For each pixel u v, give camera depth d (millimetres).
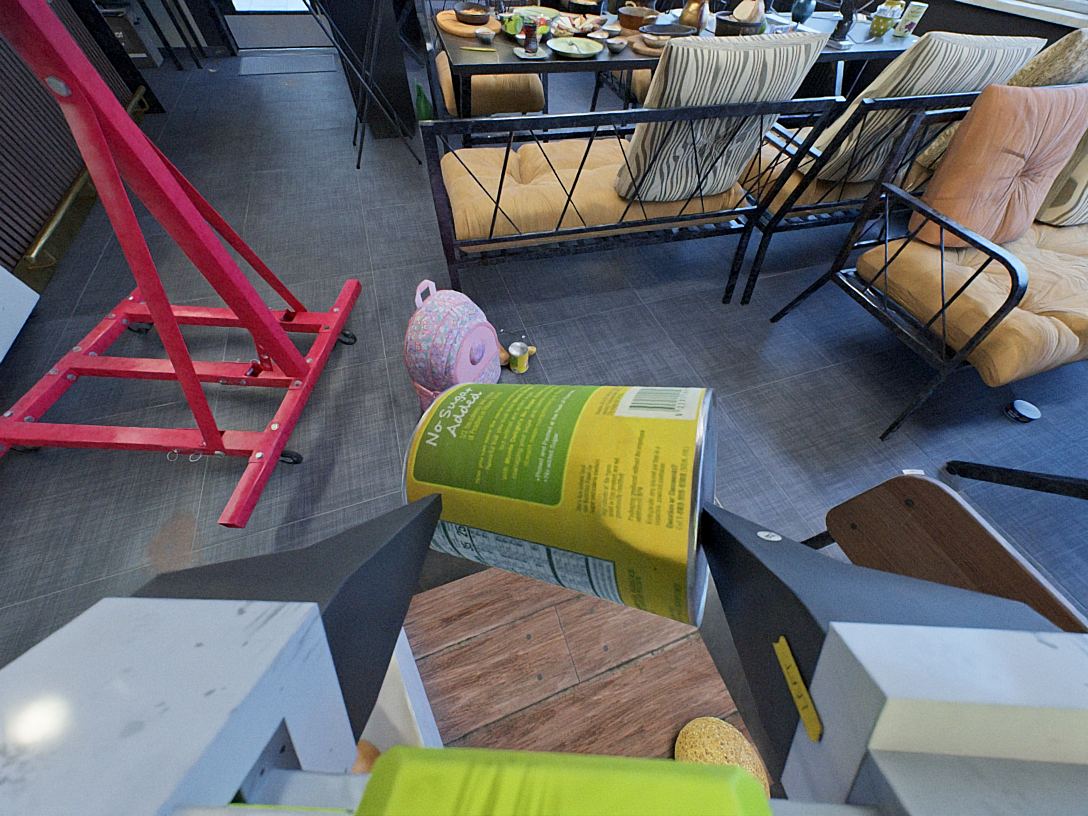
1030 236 1354
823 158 1336
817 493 1288
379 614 85
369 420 1379
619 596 112
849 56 1772
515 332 1670
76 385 1412
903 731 51
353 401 1423
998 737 50
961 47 1149
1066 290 1210
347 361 1534
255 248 1934
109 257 1841
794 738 68
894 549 461
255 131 2708
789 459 1359
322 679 65
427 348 1114
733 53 1027
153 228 1992
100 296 1686
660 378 1552
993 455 1406
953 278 1206
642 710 351
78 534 1116
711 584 416
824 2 2534
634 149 1258
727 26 1650
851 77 2533
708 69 1031
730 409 1476
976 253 1315
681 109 1082
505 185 1452
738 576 90
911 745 52
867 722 52
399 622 95
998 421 1498
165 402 1386
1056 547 1218
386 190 2324
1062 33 1785
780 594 72
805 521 1230
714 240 2160
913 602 66
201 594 69
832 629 59
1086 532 1251
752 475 1316
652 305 1813
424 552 111
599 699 354
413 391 1462
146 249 820
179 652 56
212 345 1552
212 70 3359
